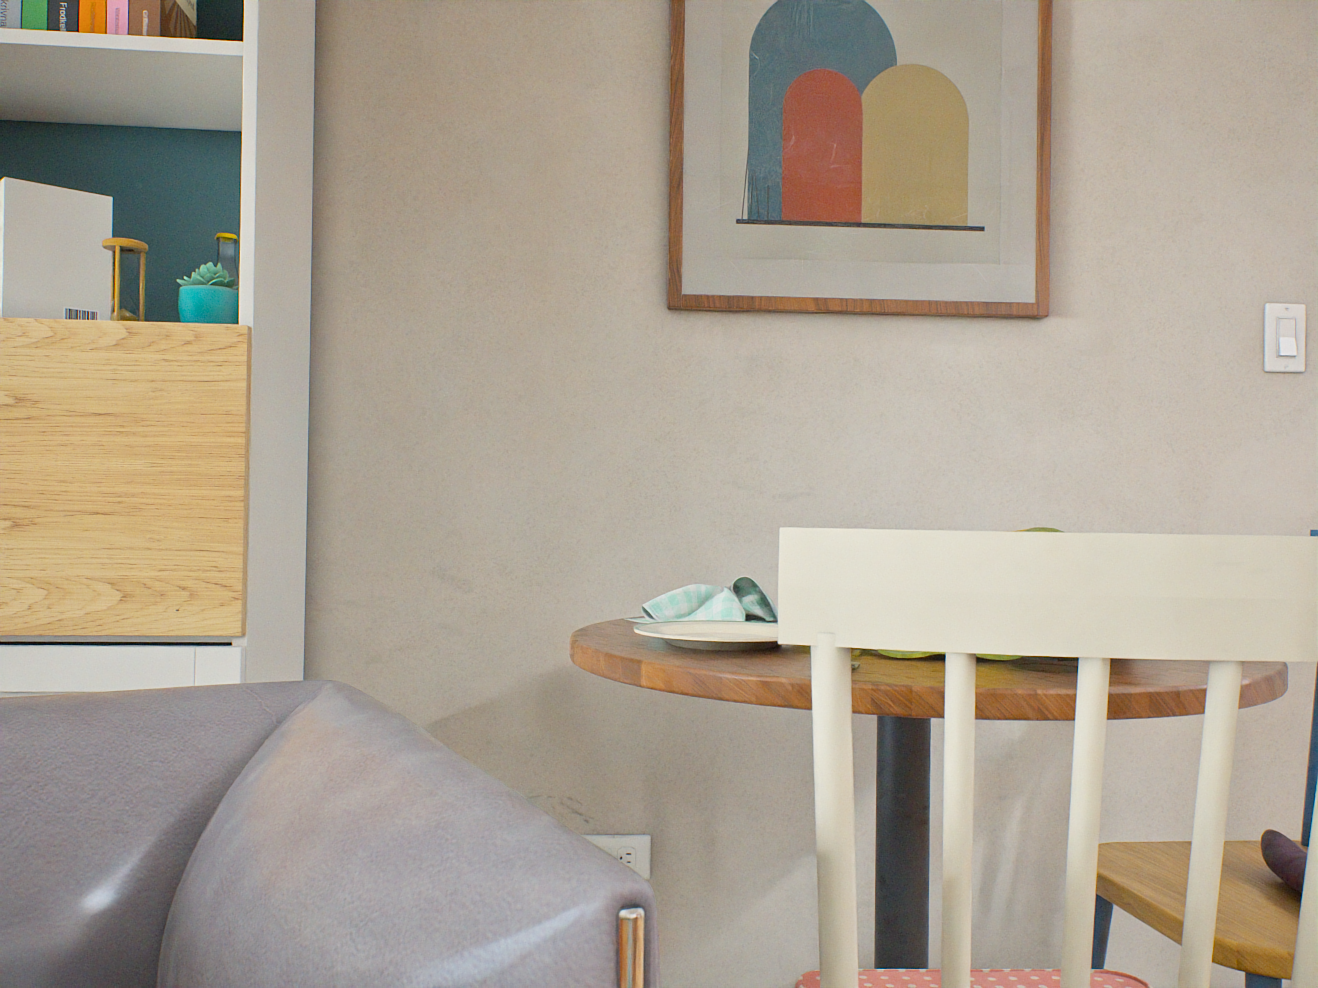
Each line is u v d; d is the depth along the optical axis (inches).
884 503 72.82
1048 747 73.54
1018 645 24.94
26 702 38.20
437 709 70.29
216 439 55.64
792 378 72.41
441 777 28.12
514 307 70.97
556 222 71.25
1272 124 75.30
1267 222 75.20
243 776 35.75
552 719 70.88
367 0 70.43
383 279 70.31
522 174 71.11
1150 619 24.60
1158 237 74.56
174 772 37.50
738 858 71.76
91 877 34.54
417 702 70.19
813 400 72.50
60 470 55.01
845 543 25.96
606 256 71.49
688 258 71.24
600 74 71.59
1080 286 74.08
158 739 38.10
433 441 70.45
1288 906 51.80
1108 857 58.74
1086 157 74.21
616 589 71.31
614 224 71.56
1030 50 73.25
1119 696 38.70
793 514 72.31
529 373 71.00
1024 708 38.21
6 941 32.87
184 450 55.51
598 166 71.51
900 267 72.39
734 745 71.82
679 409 71.77
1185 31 74.87
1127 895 53.64
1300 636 24.65
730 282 71.45
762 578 72.10
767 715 72.02
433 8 70.76
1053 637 24.82
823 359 72.59
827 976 27.13
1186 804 74.28
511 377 70.90
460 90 70.84
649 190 71.77
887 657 46.14
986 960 73.03
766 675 40.44
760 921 71.83
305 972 24.80
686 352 71.85
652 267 71.73
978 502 73.34
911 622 25.43
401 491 70.25
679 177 71.06
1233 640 24.61
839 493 72.58
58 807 35.10
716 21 71.55
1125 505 74.17
